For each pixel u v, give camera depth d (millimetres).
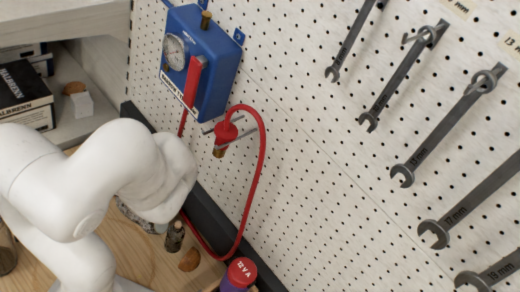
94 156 482
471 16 440
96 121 1144
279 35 643
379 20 516
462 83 473
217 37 704
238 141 824
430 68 493
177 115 956
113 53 1070
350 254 715
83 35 893
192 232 1024
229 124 721
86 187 471
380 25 517
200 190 986
